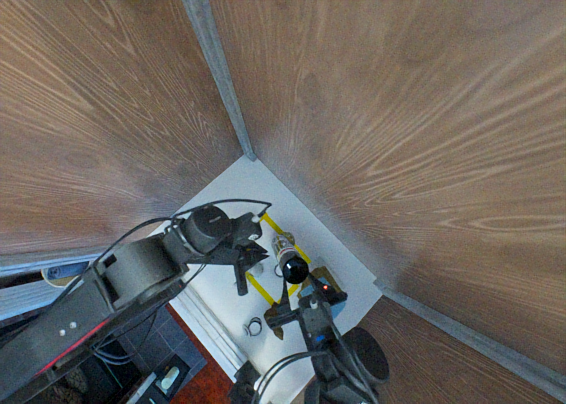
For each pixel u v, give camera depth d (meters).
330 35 0.162
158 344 1.370
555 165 0.114
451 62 0.116
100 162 0.349
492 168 0.141
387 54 0.139
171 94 0.350
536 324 0.227
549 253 0.154
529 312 0.221
